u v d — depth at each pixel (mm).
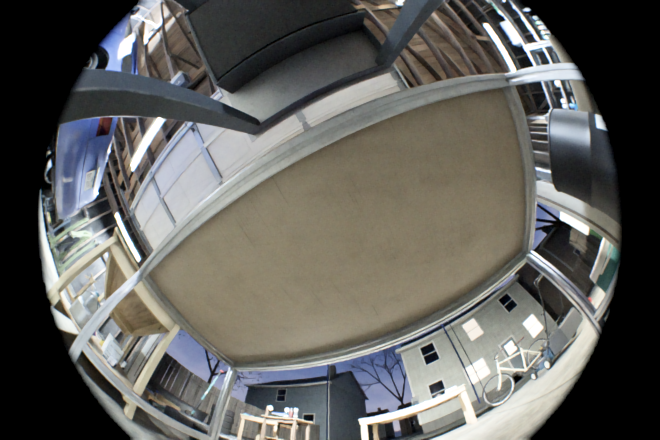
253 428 3613
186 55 1985
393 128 334
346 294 485
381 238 424
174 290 511
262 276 465
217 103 236
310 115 1677
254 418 2127
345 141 346
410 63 1549
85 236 1025
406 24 169
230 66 303
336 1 225
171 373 2829
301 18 254
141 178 2076
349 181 376
